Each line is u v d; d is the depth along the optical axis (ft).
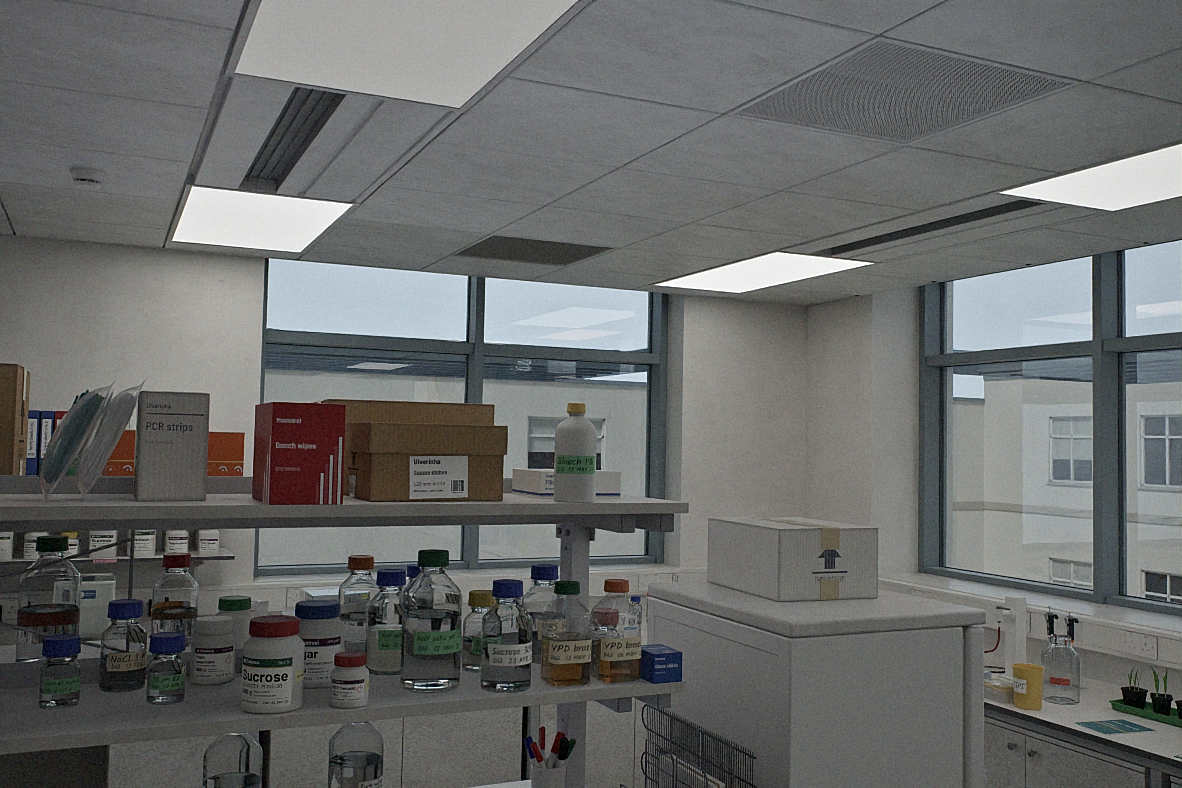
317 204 12.749
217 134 9.849
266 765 14.391
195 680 5.811
